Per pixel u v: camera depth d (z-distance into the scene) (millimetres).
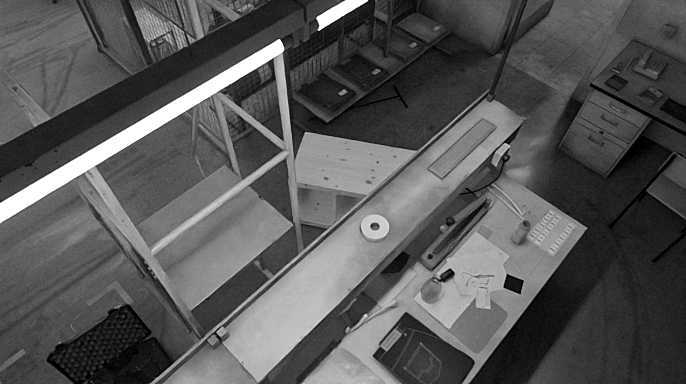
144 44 3803
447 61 4615
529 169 3849
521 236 2460
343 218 2011
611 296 3219
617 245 3453
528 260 2465
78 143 596
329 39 3377
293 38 802
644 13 3513
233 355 1709
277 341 1740
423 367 2107
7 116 4059
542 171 3840
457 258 2458
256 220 2100
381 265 1979
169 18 3099
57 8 4970
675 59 3530
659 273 3329
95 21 4389
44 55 4530
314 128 4059
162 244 1446
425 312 2288
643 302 3199
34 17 4871
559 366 2939
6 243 3349
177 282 1920
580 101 4312
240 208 2135
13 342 2949
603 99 3403
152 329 3016
